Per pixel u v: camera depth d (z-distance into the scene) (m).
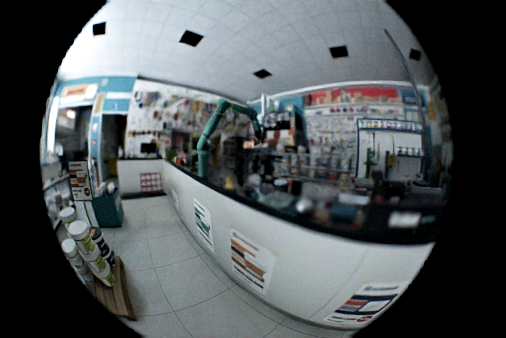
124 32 0.946
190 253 1.176
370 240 0.222
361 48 1.596
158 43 2.007
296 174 3.991
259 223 0.629
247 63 3.657
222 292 0.692
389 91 2.458
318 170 3.418
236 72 4.260
